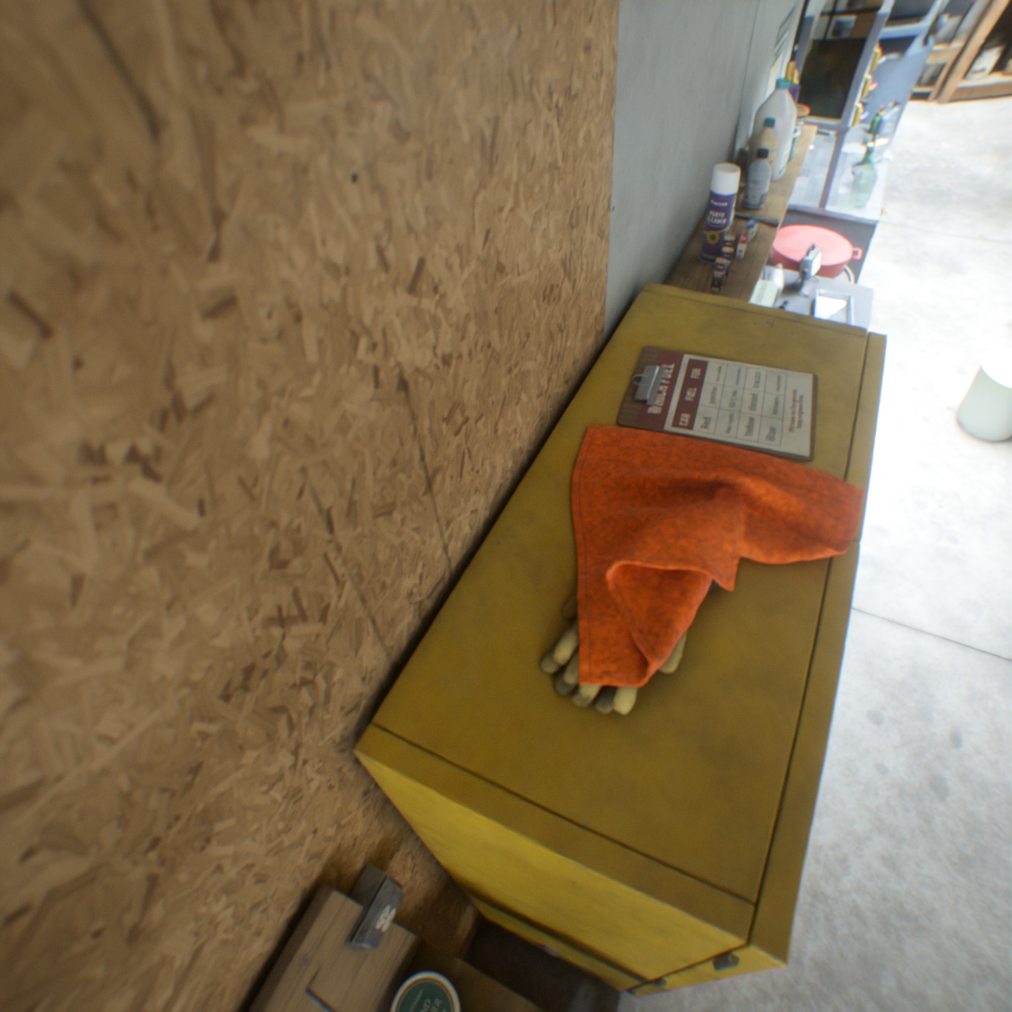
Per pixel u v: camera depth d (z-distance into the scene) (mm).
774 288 2365
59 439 322
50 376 308
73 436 329
